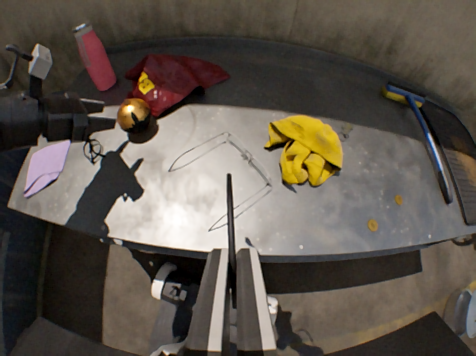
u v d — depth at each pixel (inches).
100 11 15.36
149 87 14.85
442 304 35.16
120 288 33.66
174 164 14.36
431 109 23.45
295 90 19.60
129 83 18.38
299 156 14.15
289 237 12.78
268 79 20.01
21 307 19.40
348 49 22.03
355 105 19.89
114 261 36.10
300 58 23.20
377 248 12.80
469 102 22.90
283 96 18.90
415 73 22.41
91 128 9.69
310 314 35.49
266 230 12.86
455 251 43.46
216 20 19.80
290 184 13.75
